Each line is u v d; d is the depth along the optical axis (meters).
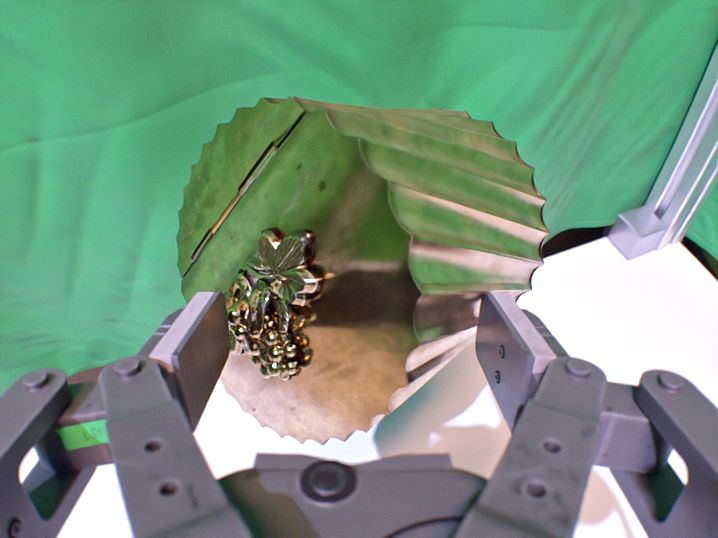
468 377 0.352
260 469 0.062
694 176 0.345
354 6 0.210
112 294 0.317
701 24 0.281
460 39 0.262
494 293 0.120
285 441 0.330
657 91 0.325
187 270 0.169
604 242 0.433
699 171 0.338
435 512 0.055
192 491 0.050
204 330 0.107
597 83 0.295
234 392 0.166
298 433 0.140
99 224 0.262
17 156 0.219
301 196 0.108
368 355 0.106
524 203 0.140
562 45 0.256
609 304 0.384
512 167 0.140
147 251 0.279
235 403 0.354
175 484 0.052
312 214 0.107
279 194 0.114
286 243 0.113
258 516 0.054
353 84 0.243
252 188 0.122
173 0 0.185
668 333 0.357
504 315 0.108
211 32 0.204
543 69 0.268
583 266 0.415
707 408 0.069
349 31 0.219
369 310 0.102
